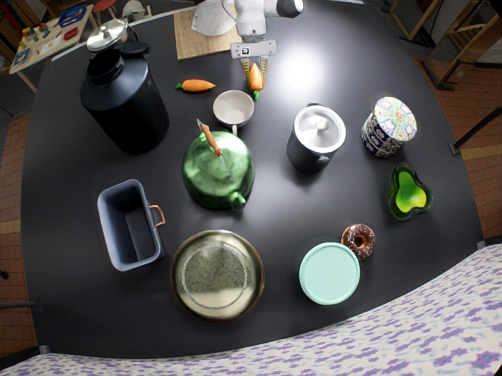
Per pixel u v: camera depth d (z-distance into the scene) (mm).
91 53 807
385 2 2404
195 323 719
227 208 812
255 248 781
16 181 1788
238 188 720
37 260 750
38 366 503
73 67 985
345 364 387
